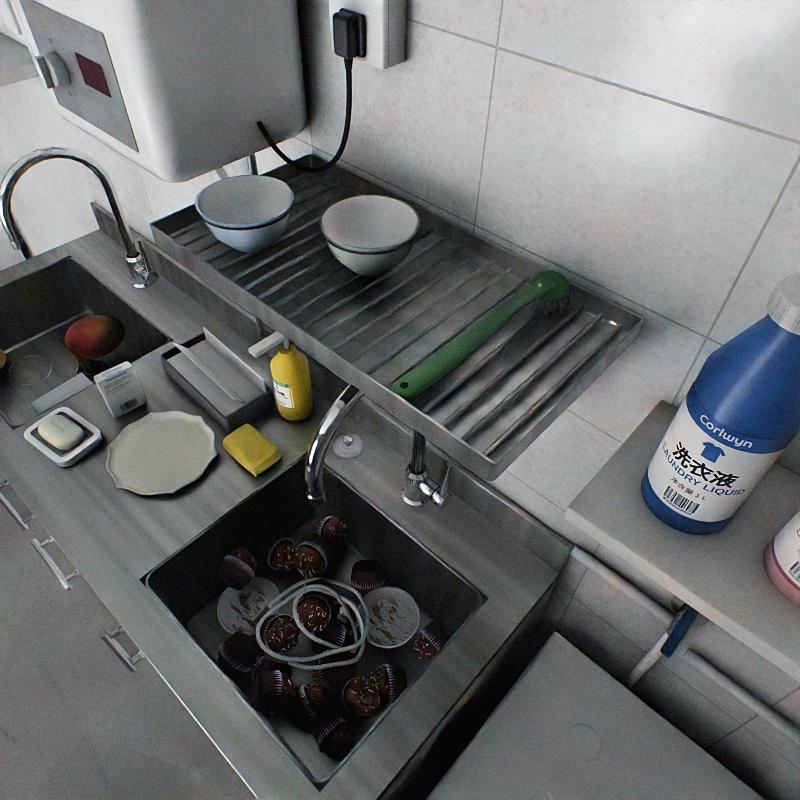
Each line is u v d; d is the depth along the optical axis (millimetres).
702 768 929
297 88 804
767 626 526
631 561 580
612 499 610
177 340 1402
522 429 585
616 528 588
